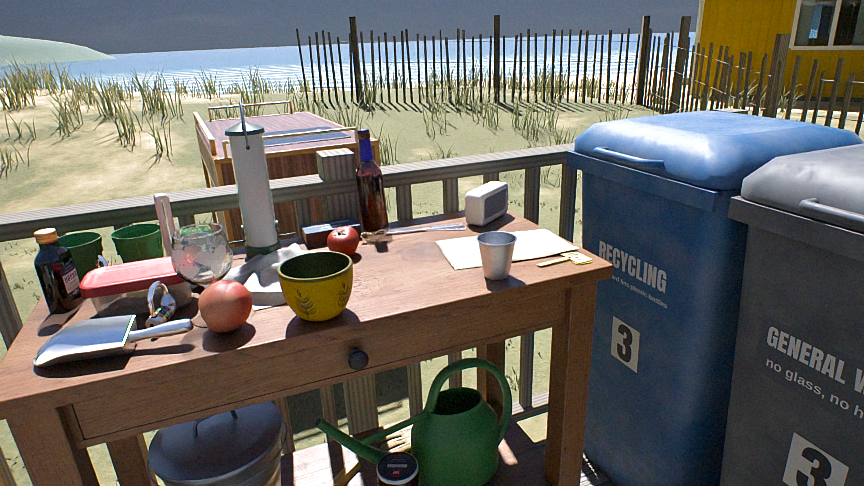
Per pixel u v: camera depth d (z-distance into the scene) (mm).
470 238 1156
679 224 1138
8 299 1073
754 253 984
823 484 947
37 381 712
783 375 979
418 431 1173
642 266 1273
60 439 736
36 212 1066
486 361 1195
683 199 1083
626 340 1388
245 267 999
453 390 1243
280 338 799
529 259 1049
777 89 4387
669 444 1325
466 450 1162
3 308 1071
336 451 1348
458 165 1338
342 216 1267
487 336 995
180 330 777
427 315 883
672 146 1122
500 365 1475
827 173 846
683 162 1081
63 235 1083
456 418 1156
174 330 775
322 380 892
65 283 888
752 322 1019
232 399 837
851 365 857
